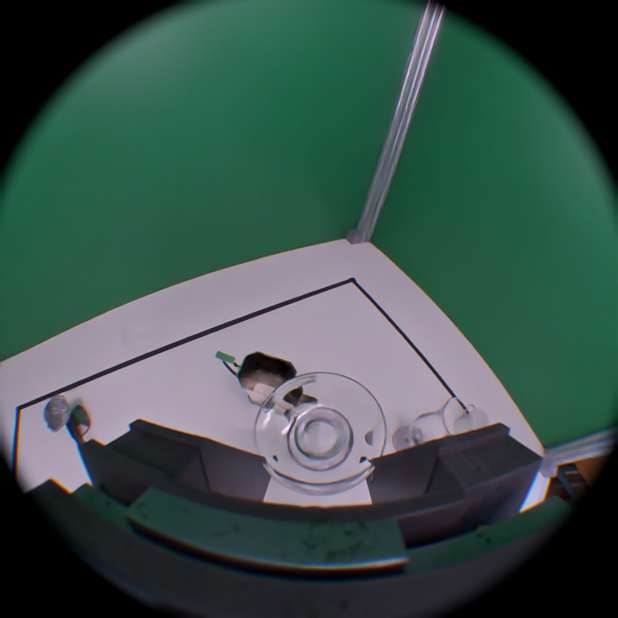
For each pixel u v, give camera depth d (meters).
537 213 0.259
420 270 0.593
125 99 0.154
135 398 0.302
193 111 0.233
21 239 0.165
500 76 0.176
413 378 0.423
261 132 0.328
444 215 0.464
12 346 0.228
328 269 0.591
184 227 0.394
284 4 0.135
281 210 0.502
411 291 0.597
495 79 0.186
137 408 0.292
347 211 0.619
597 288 0.186
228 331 0.427
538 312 0.318
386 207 0.609
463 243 0.448
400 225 0.594
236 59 0.190
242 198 0.423
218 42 0.155
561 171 0.181
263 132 0.330
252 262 0.564
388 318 0.516
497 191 0.319
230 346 0.408
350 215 0.638
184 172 0.311
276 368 0.325
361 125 0.405
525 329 0.356
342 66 0.262
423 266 0.579
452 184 0.407
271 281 0.531
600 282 0.178
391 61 0.272
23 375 0.227
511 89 0.176
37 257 0.203
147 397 0.310
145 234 0.348
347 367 0.420
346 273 0.594
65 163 0.158
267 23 0.154
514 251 0.337
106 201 0.250
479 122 0.269
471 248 0.434
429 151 0.412
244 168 0.373
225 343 0.410
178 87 0.186
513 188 0.283
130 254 0.353
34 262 0.202
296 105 0.310
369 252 0.681
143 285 0.422
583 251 0.196
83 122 0.138
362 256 0.659
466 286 0.480
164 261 0.419
